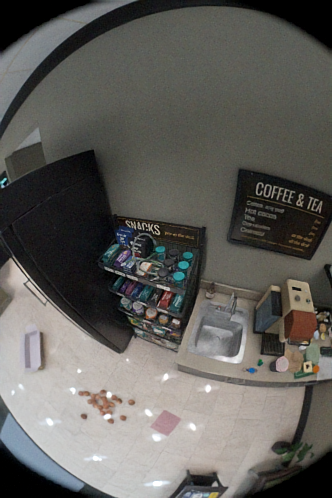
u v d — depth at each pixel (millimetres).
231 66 269
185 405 1063
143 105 512
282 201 564
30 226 483
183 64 321
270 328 750
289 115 320
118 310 1316
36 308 1959
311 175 427
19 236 439
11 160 1305
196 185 708
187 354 807
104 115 587
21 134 796
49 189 530
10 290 2202
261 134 435
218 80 340
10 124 717
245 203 656
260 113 377
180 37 202
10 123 707
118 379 1300
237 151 529
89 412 918
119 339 1406
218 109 436
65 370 1284
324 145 309
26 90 399
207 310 1029
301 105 257
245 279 970
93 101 532
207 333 1031
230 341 956
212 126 497
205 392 1159
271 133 412
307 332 476
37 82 378
